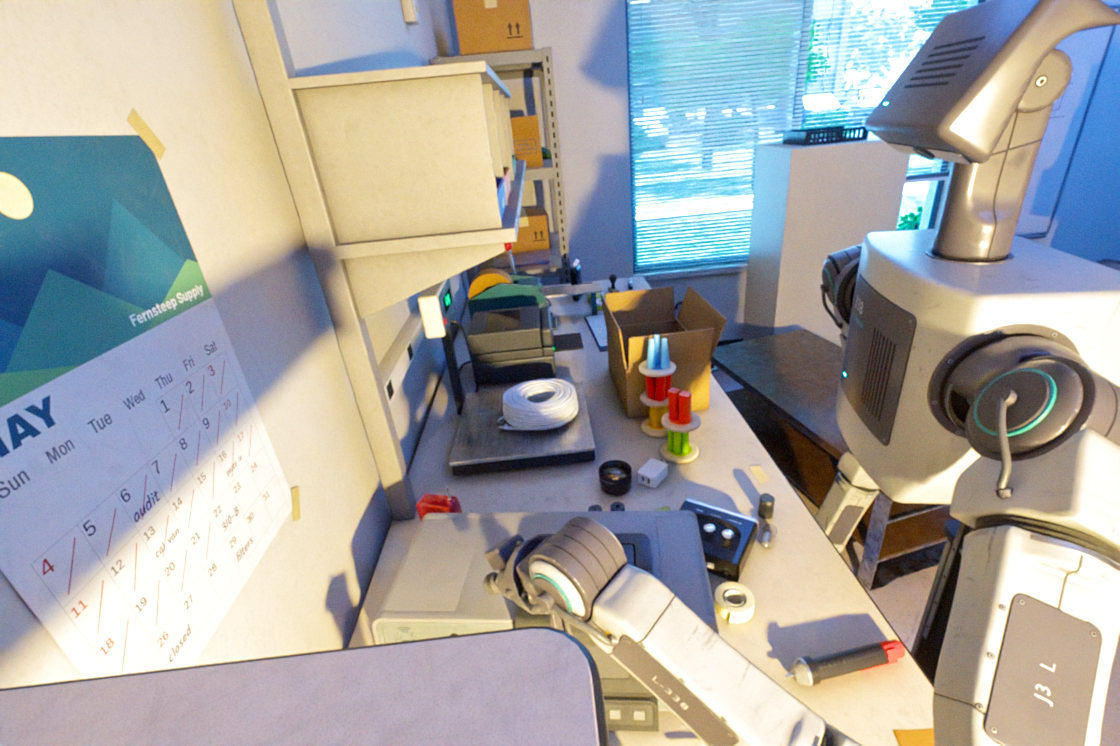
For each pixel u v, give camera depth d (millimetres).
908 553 1937
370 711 142
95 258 418
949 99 464
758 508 921
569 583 407
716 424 1193
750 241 3221
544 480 1061
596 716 136
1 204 350
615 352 1316
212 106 594
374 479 967
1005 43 429
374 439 903
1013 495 397
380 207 750
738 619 733
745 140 2985
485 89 884
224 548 534
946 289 505
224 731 140
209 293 553
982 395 452
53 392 372
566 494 1016
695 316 1323
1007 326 476
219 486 536
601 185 3048
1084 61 2920
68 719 147
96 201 424
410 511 978
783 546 854
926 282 528
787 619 734
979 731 340
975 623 376
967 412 476
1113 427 381
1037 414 400
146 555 436
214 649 506
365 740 135
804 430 1970
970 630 379
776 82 2863
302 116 688
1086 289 467
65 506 371
